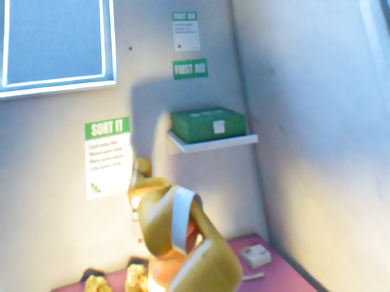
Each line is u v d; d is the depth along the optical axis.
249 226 1.246
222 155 1.284
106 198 1.130
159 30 1.340
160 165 1.207
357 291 0.869
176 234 0.570
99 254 1.086
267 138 1.235
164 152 1.223
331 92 0.930
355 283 0.876
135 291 0.949
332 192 0.944
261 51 1.249
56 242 1.060
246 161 1.305
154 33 1.331
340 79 0.899
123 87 1.239
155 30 1.335
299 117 1.061
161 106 1.263
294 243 1.113
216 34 1.412
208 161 1.262
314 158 1.005
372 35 0.791
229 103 1.347
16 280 1.009
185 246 0.554
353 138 0.867
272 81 1.190
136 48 1.292
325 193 0.969
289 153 1.117
